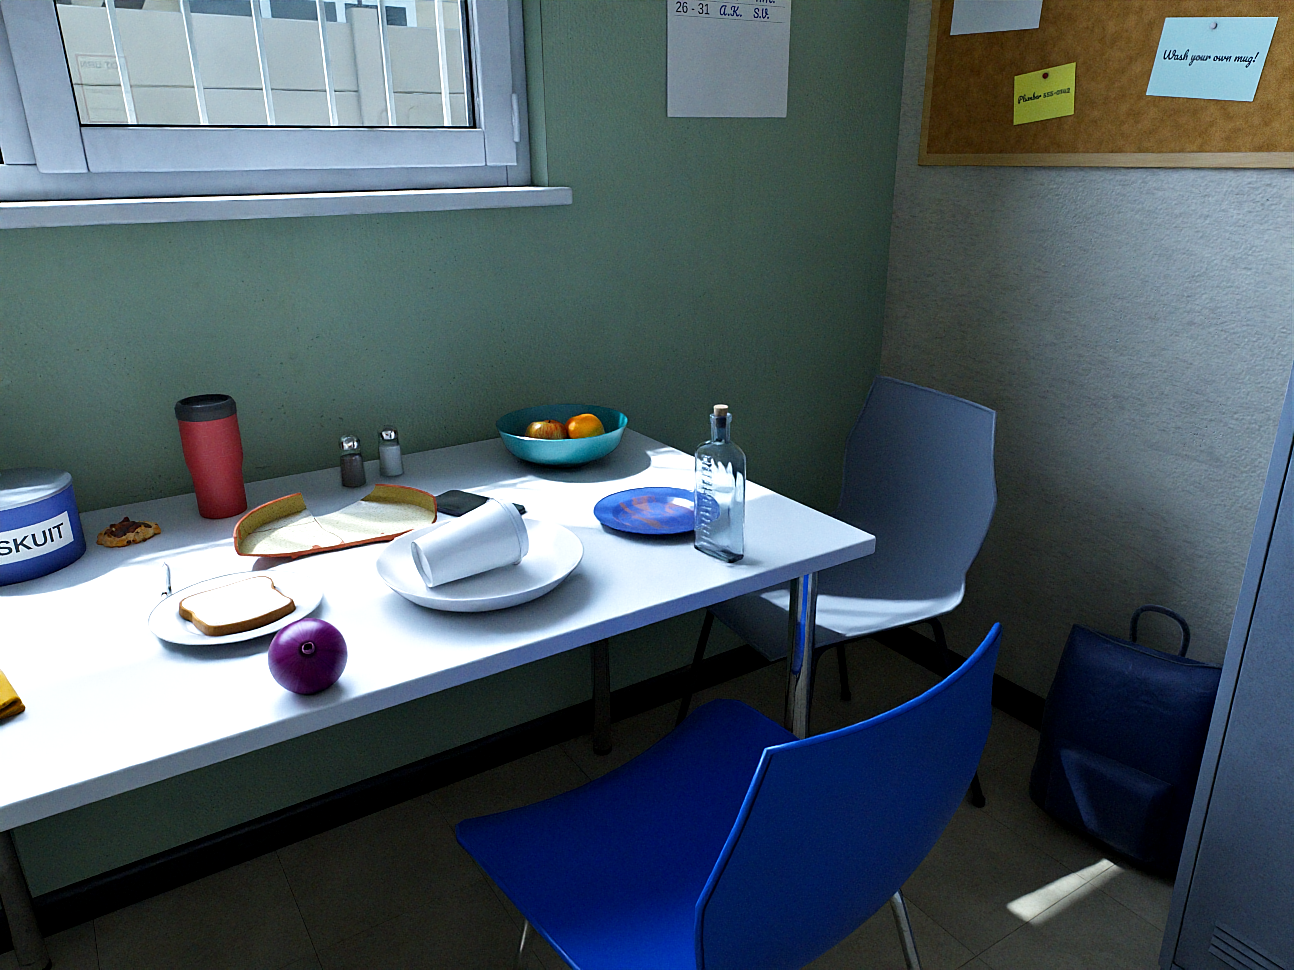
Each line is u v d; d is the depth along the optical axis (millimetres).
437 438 1749
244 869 1749
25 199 1370
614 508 1409
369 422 1670
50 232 1342
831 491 2368
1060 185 1848
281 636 941
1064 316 1894
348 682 979
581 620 1101
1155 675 1655
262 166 1502
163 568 1233
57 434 1417
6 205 1278
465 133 1661
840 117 2048
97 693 966
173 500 1494
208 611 1096
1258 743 1271
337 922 1627
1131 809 1664
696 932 790
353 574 1227
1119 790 1675
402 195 1551
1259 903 1314
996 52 1888
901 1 2049
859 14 1998
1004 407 2054
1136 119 1684
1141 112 1675
